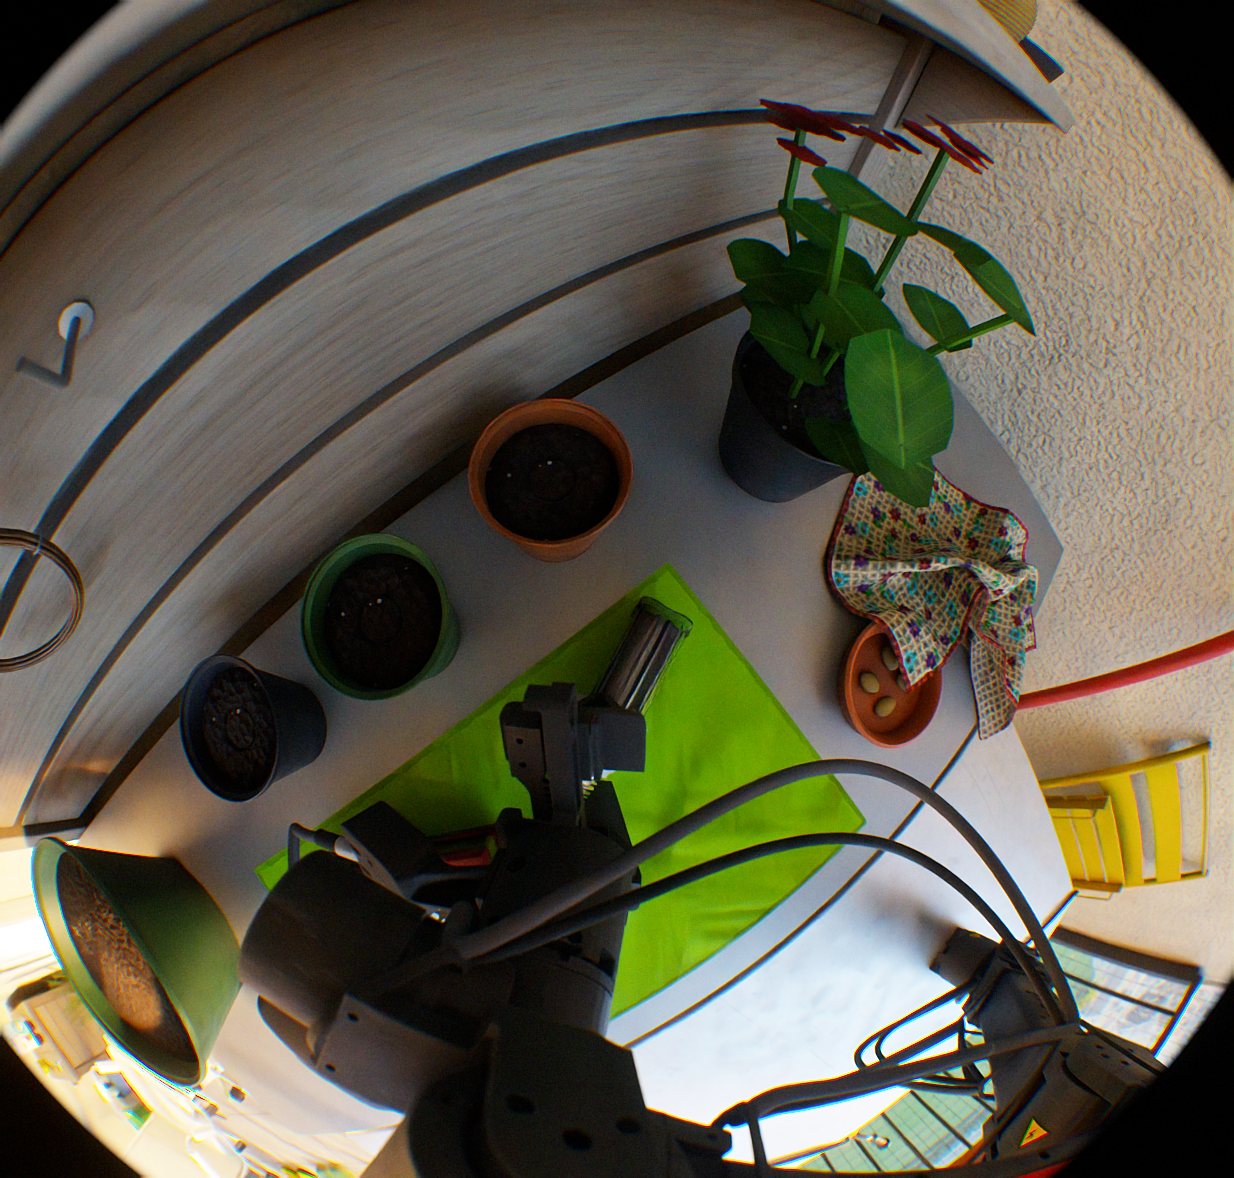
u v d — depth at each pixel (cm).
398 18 5.8
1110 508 30.7
